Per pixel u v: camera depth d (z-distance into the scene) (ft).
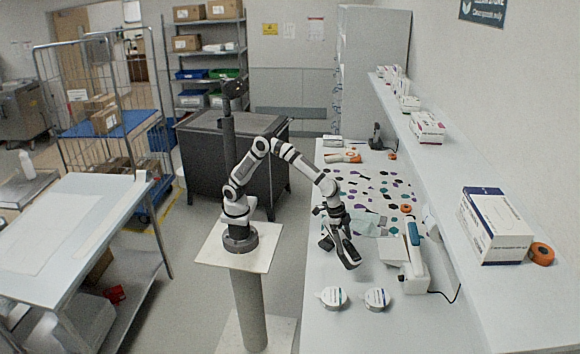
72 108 16.556
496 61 3.205
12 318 5.341
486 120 3.493
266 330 6.135
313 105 14.750
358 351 3.270
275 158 9.419
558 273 1.936
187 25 13.212
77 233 5.002
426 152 3.596
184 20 12.056
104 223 5.275
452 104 4.544
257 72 14.146
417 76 6.372
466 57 3.996
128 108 19.980
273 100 14.759
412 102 4.587
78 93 7.464
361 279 4.193
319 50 13.479
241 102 13.442
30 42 13.682
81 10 15.393
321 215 5.412
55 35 13.948
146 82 26.173
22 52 13.963
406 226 4.350
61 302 3.807
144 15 13.019
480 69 3.606
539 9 2.342
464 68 4.078
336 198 3.698
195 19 12.039
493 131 3.327
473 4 3.645
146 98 21.835
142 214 9.286
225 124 4.278
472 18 3.711
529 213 2.568
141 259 7.417
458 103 4.319
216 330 6.626
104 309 5.502
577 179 1.990
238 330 6.610
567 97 2.092
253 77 14.272
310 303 3.856
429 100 5.413
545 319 1.625
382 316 3.667
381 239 4.538
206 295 7.464
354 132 8.080
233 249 4.678
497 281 1.925
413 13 6.520
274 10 12.742
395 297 3.912
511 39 2.862
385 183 6.293
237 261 4.590
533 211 2.538
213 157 9.491
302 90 14.426
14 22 13.122
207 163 9.665
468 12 3.814
